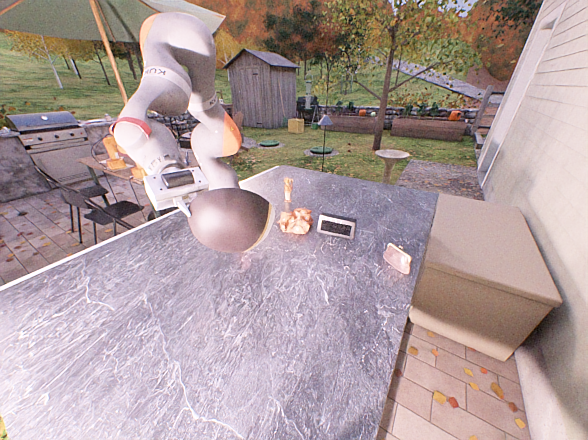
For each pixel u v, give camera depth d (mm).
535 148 2057
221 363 569
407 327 1554
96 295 763
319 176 1724
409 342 1464
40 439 451
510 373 1299
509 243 1438
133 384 532
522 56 3733
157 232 1090
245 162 4987
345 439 444
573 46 1953
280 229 1096
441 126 6488
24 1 1945
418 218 1166
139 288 787
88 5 2186
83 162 2507
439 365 1342
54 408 494
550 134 1842
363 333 632
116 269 871
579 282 1066
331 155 5353
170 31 700
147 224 1161
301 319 673
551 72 2268
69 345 615
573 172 1381
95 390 523
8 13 2002
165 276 835
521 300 1154
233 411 485
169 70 663
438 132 6586
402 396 1212
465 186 3649
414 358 1378
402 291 758
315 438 446
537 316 1147
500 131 3875
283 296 748
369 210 1248
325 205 1308
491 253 1356
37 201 3399
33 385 533
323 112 9224
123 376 547
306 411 483
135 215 2980
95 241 2171
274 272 844
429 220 1148
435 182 3815
